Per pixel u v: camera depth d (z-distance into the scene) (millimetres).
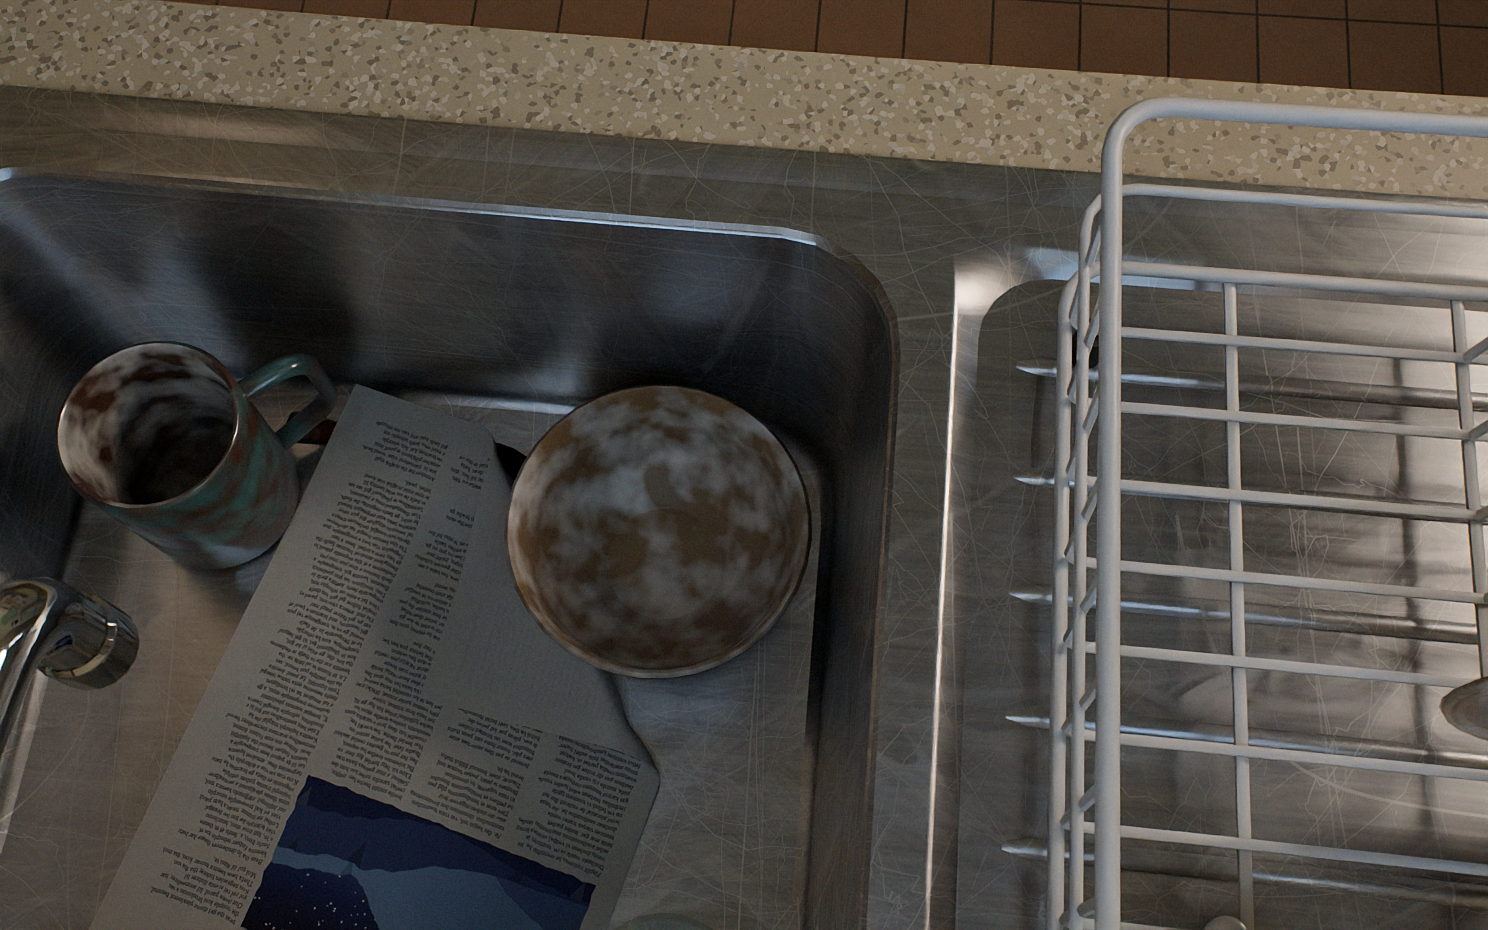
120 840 662
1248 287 569
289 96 602
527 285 631
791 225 576
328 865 655
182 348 640
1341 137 589
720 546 698
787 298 617
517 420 729
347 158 589
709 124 595
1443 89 1646
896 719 508
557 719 670
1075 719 439
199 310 682
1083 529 460
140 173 588
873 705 512
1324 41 1670
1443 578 530
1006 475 545
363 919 647
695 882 652
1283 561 533
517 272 622
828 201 579
